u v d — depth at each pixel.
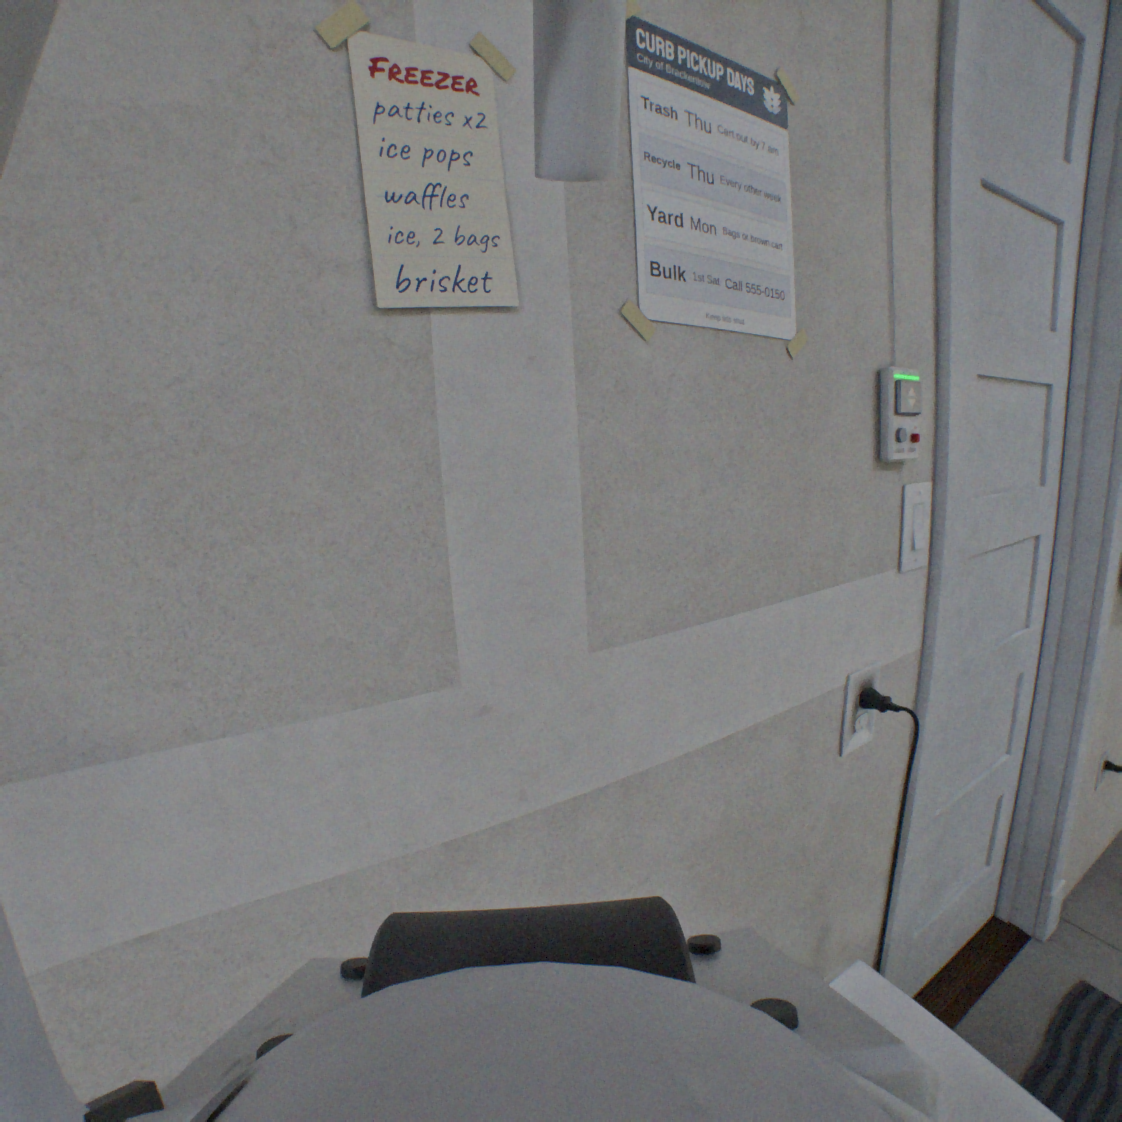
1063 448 1.252
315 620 0.390
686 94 0.473
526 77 0.402
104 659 0.327
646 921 0.074
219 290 0.330
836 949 0.840
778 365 0.573
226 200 0.323
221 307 0.332
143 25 0.289
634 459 0.500
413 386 0.400
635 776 0.554
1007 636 1.246
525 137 0.409
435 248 0.388
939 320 0.717
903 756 0.836
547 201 0.426
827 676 0.690
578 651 0.499
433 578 0.428
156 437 0.326
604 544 0.497
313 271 0.355
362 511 0.396
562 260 0.440
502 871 0.495
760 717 0.635
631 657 0.529
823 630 0.671
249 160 0.325
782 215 0.549
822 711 0.697
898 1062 0.053
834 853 0.777
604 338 0.469
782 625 0.629
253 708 0.376
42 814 0.318
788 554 0.618
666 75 0.460
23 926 0.320
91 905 0.337
